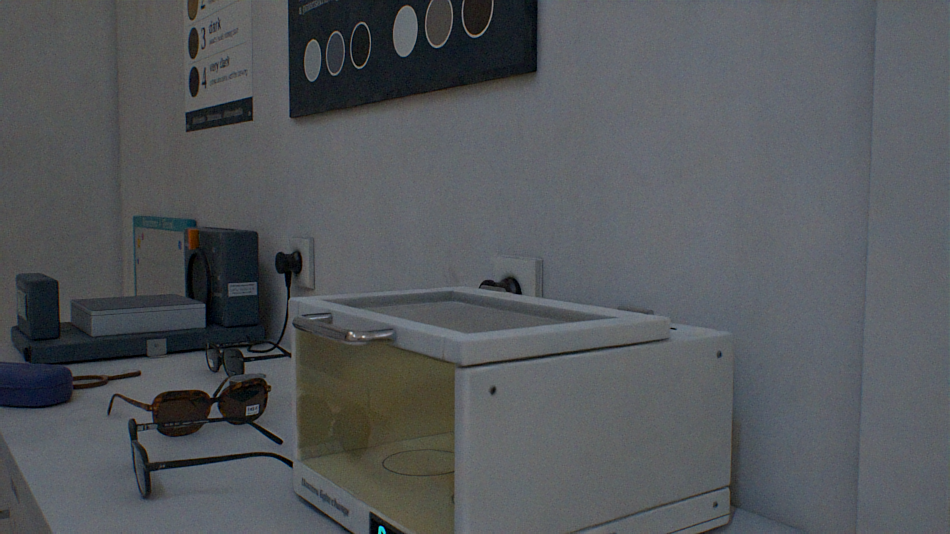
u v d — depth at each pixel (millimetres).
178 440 888
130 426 773
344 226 1281
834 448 631
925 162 556
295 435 707
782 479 669
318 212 1355
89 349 1304
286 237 1466
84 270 2417
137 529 649
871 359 592
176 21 1939
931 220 554
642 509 592
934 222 552
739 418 700
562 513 547
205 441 885
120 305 1402
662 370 593
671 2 741
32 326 1302
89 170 2407
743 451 698
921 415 565
